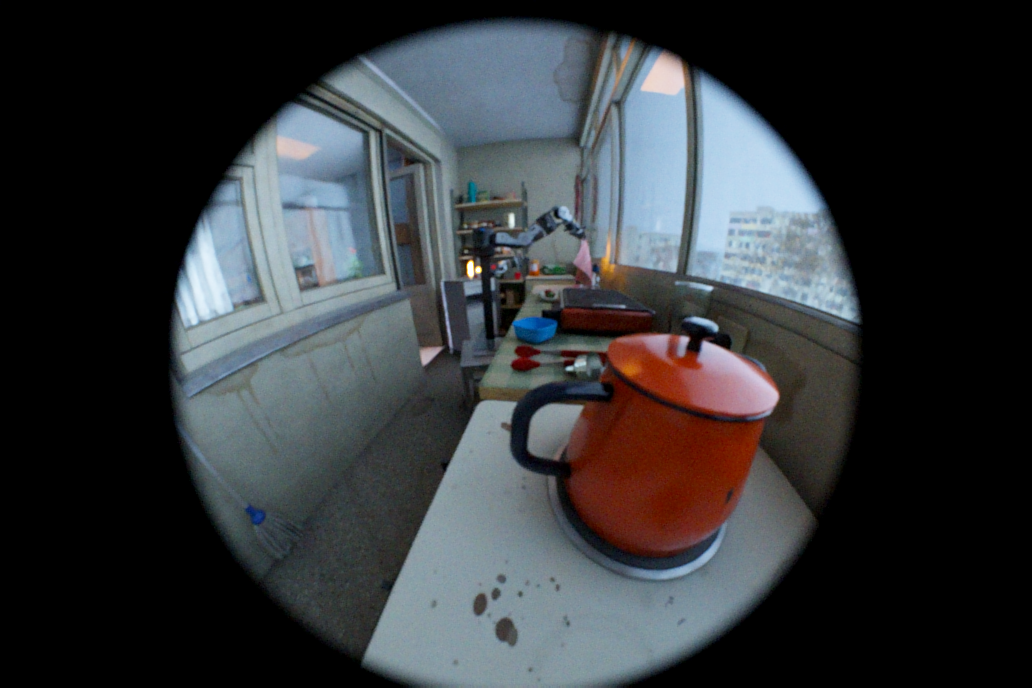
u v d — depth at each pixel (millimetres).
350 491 988
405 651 83
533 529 173
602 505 140
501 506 194
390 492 1012
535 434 282
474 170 2318
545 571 140
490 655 87
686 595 105
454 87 1146
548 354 464
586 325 567
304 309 928
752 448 98
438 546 157
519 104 1430
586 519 161
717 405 93
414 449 1296
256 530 508
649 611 102
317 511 849
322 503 895
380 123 1095
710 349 136
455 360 2462
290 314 853
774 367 233
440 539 163
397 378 1648
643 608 105
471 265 1383
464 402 1746
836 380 137
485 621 108
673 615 96
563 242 2589
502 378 400
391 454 1250
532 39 721
